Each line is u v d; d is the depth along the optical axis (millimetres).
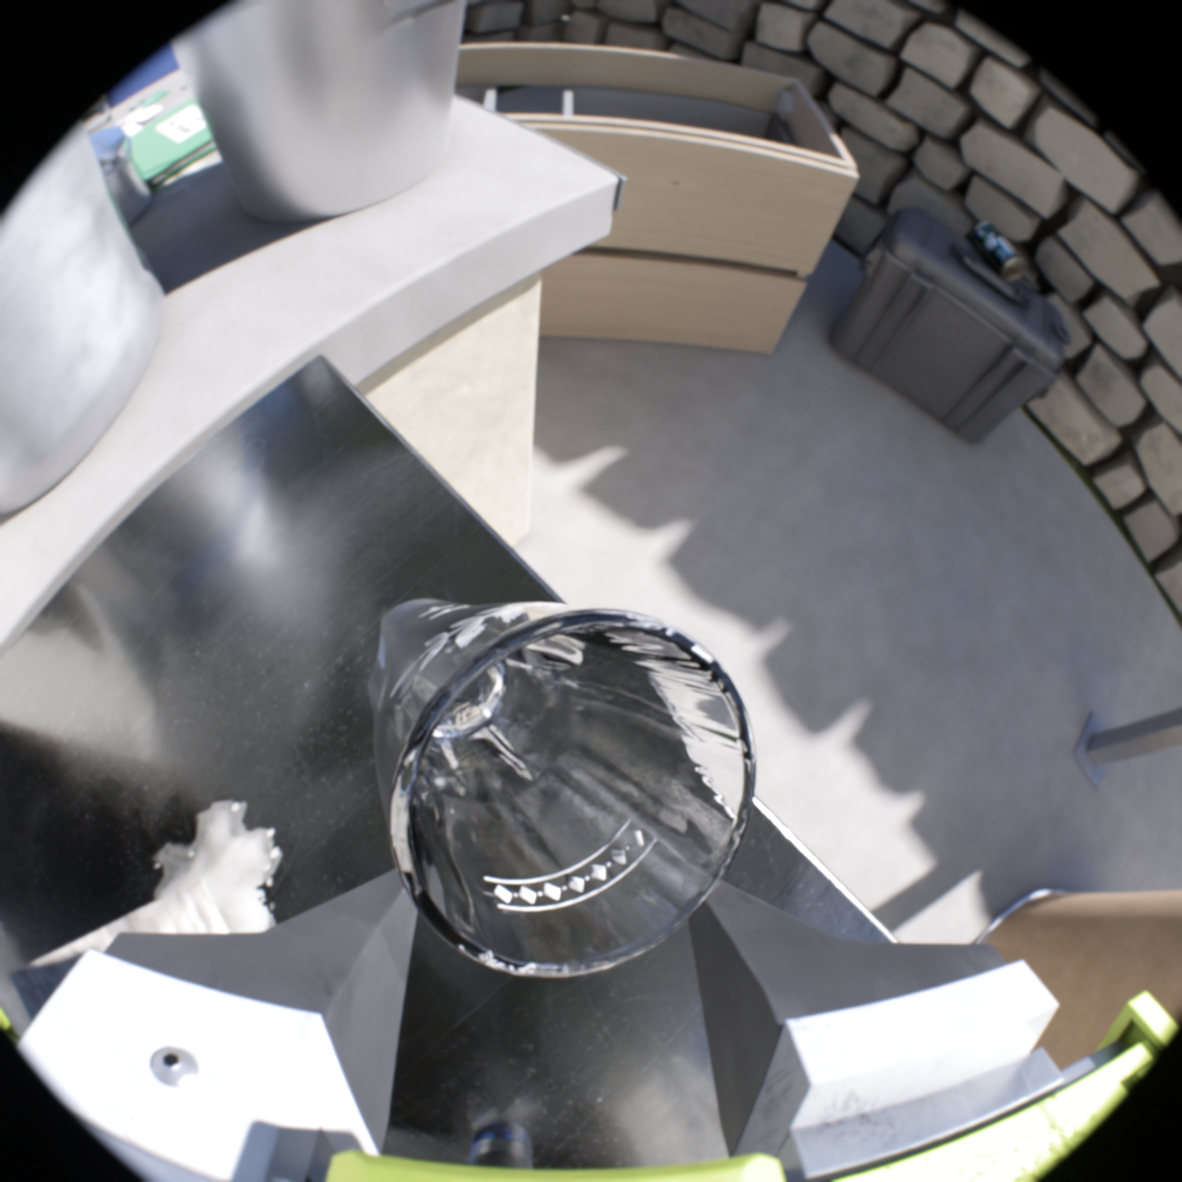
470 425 748
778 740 1153
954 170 1153
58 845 287
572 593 1196
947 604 1277
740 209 1001
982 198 1152
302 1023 58
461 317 567
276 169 379
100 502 358
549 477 1262
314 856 314
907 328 1243
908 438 1400
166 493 365
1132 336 1051
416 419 651
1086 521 1419
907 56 954
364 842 319
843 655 1215
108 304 316
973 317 1091
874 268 1169
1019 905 1073
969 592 1293
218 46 236
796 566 1260
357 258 438
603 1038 299
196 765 319
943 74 929
